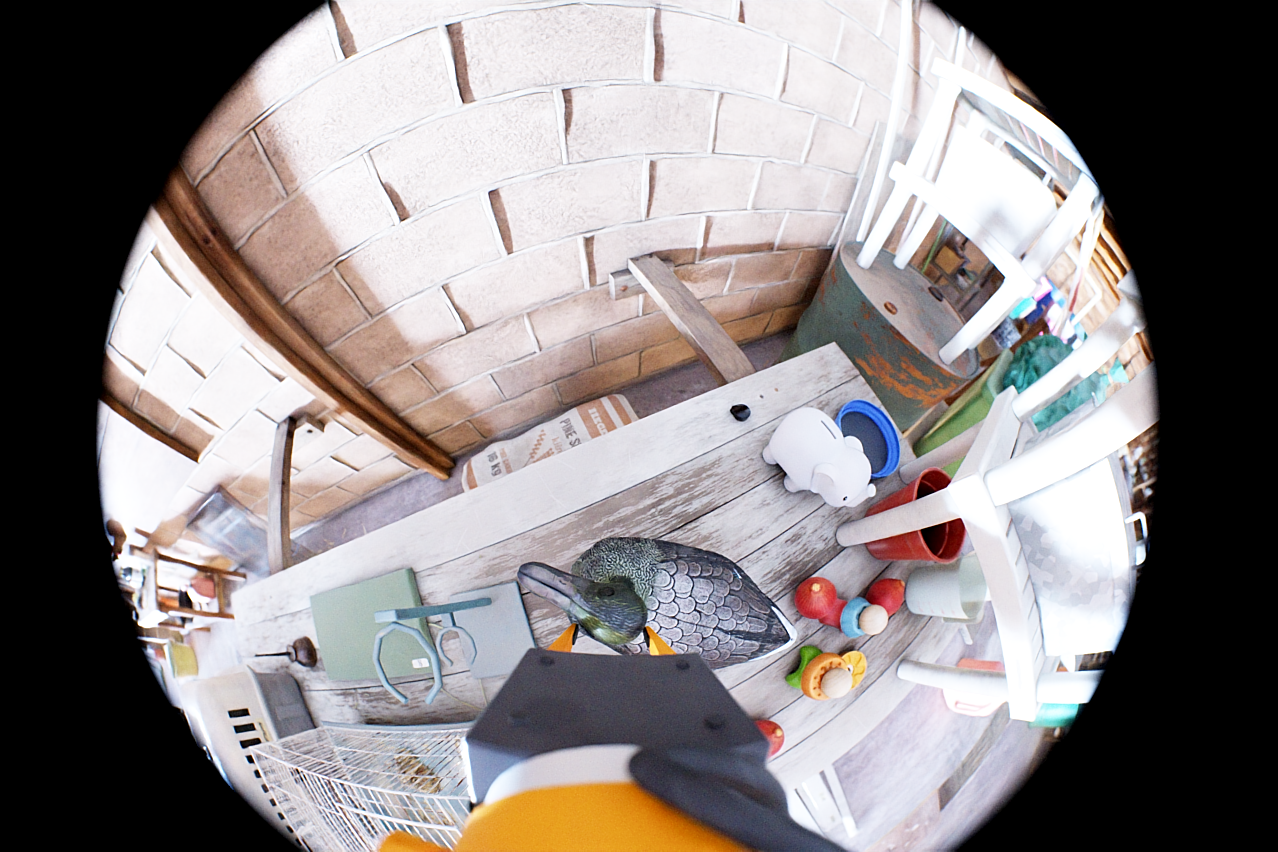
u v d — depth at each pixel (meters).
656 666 0.108
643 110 0.442
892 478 0.506
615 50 0.289
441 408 1.035
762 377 0.604
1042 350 0.300
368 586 0.391
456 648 0.381
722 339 0.700
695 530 0.476
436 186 0.428
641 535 0.473
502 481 0.508
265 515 0.837
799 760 0.281
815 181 0.746
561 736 0.056
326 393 0.595
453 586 0.427
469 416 1.157
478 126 0.357
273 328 0.385
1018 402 0.214
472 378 0.991
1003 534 0.149
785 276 1.219
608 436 0.545
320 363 0.552
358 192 0.334
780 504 0.492
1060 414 0.265
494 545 0.461
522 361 1.034
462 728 0.261
